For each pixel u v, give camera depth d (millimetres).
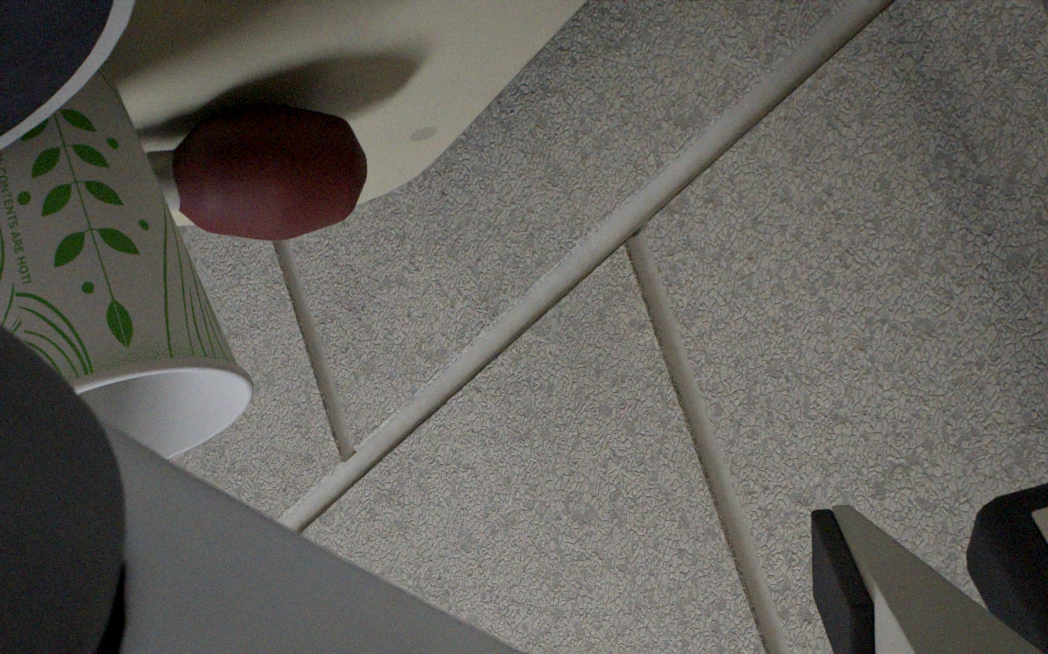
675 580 885
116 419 805
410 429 1012
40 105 715
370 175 932
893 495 791
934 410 772
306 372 1065
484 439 967
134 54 796
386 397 1018
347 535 1056
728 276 841
